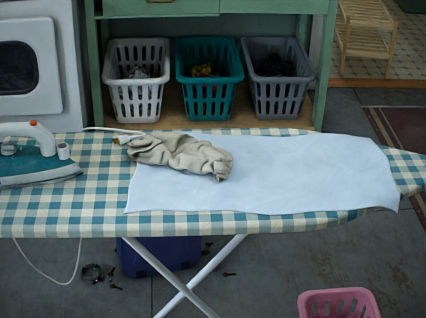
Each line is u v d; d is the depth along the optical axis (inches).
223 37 126.14
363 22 138.54
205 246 95.34
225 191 51.67
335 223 49.35
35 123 49.67
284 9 101.99
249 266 91.74
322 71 109.64
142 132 58.32
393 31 137.19
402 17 182.84
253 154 56.34
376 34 169.29
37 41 95.58
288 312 83.95
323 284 88.53
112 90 111.50
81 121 106.85
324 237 97.32
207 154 53.66
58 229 47.35
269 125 117.12
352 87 140.73
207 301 85.65
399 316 82.72
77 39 100.70
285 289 87.73
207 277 89.68
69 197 50.59
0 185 50.96
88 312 83.09
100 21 122.74
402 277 89.39
